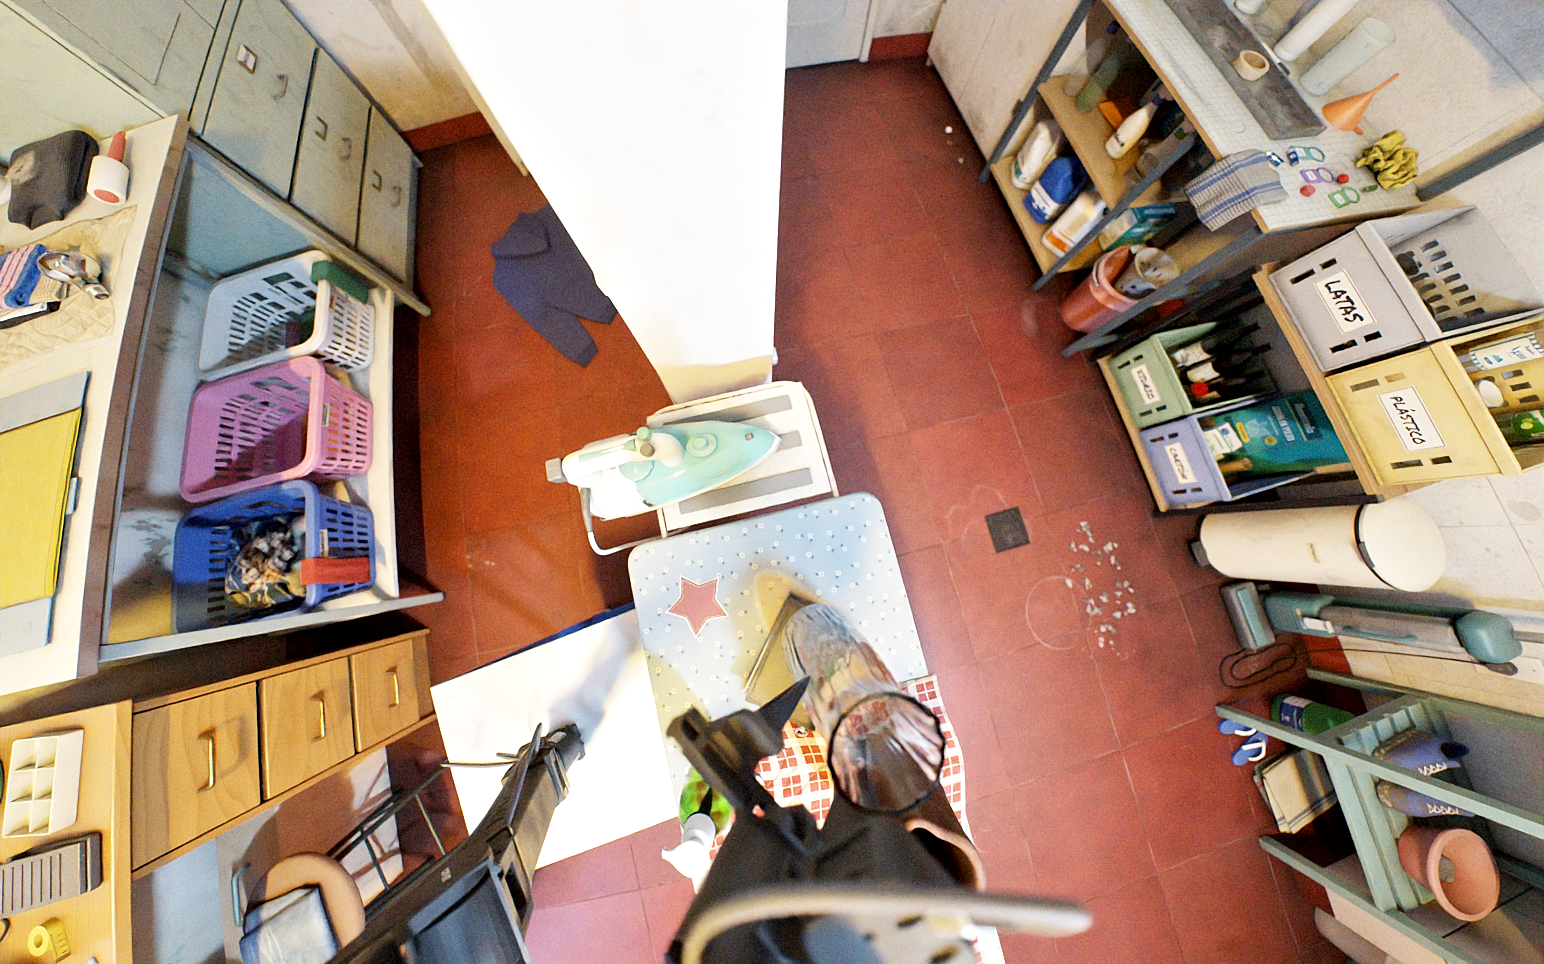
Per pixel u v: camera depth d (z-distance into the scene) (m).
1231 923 1.094
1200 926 1.095
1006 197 1.579
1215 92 0.878
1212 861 1.136
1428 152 0.802
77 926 0.487
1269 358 1.229
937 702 0.480
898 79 1.846
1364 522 0.913
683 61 0.215
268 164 1.001
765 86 0.240
